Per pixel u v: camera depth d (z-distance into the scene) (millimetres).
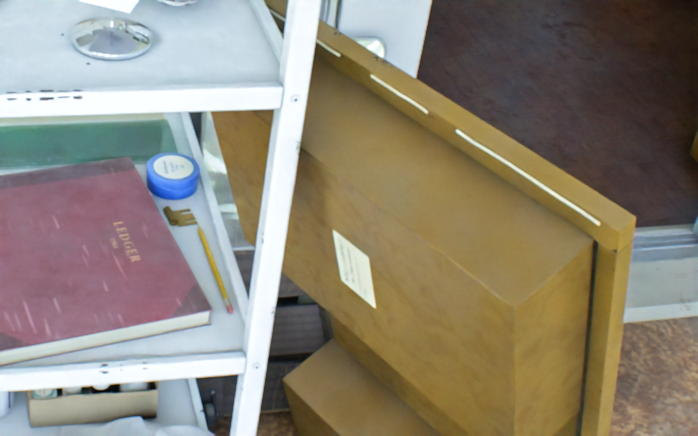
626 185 2702
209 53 1131
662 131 2938
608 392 1127
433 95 1104
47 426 1604
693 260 2440
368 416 1597
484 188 1043
